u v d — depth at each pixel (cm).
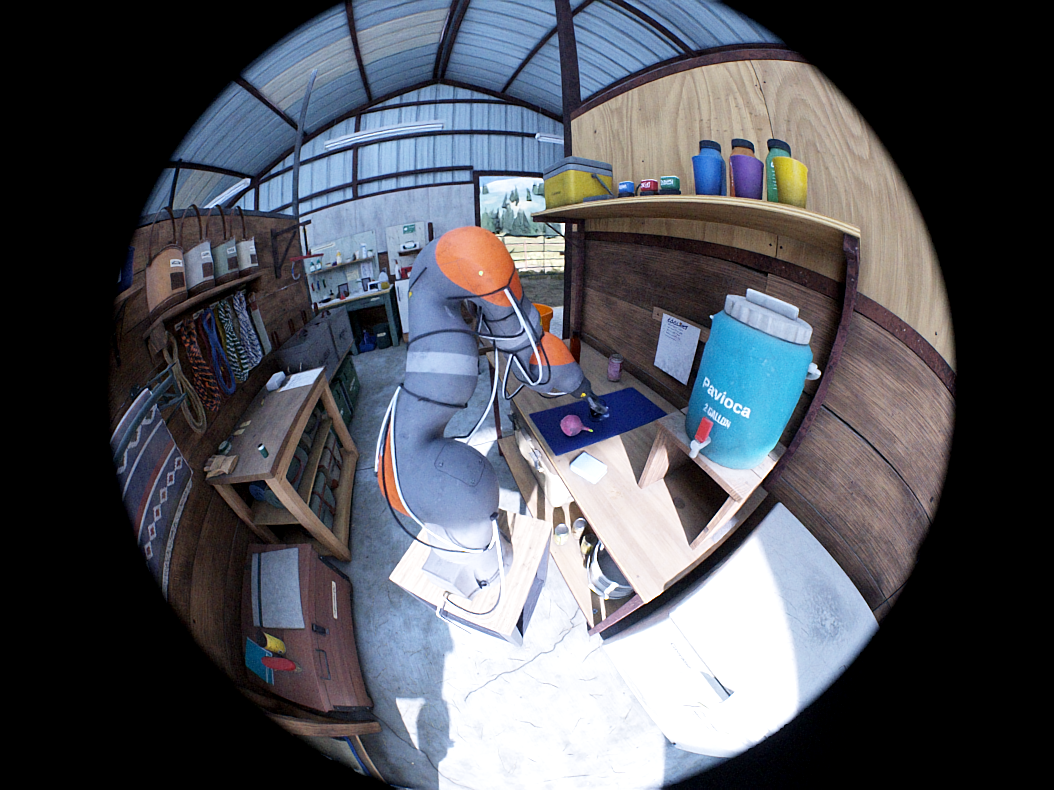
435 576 47.6
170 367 21.6
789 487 53.3
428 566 49.2
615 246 115.9
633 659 50.4
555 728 38.6
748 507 56.1
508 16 76.0
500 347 62.6
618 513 62.6
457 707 46.9
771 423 34.3
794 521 42.2
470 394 47.0
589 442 86.6
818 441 43.9
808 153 20.4
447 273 42.1
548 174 101.0
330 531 99.5
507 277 45.9
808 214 20.2
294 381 126.1
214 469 51.6
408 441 41.7
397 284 343.0
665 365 101.3
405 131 159.7
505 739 32.5
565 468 77.6
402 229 344.6
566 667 68.6
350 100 167.3
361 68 102.8
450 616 81.6
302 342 137.6
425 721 35.6
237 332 84.5
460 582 49.6
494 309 50.3
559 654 74.9
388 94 200.9
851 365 32.0
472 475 42.5
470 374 45.2
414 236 358.0
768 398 32.9
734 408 38.1
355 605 83.9
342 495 136.1
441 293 46.7
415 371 41.8
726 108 34.5
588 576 88.9
